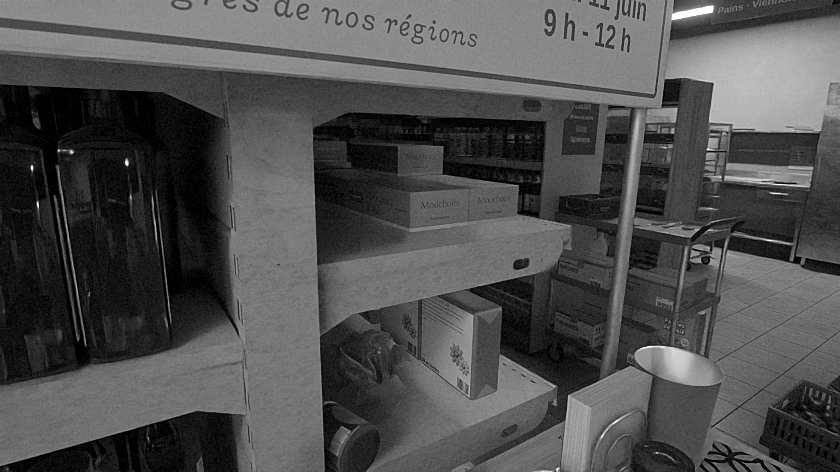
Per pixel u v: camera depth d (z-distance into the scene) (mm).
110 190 387
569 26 512
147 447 517
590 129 2725
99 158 378
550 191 2634
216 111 419
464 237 654
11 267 359
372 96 504
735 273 4686
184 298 584
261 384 474
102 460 492
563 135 2599
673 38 6511
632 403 626
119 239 398
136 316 417
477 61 449
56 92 497
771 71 5563
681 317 2071
